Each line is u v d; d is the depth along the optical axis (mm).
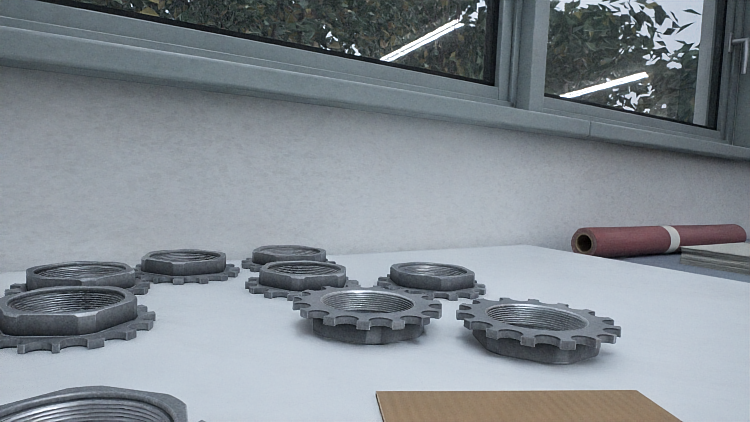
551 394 327
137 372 336
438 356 396
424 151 947
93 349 373
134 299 428
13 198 607
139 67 611
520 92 1233
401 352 401
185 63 640
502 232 1083
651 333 484
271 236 795
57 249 637
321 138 827
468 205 1021
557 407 308
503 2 1213
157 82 655
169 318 458
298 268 641
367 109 834
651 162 1387
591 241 1090
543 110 1304
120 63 599
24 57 548
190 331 425
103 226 663
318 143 825
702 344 456
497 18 1223
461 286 601
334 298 487
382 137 893
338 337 422
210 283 602
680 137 1335
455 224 1006
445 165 978
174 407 240
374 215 898
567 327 458
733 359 419
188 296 538
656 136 1267
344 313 416
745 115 1890
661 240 1208
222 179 744
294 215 813
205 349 386
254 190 773
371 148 882
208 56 835
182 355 371
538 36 1210
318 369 358
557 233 1186
